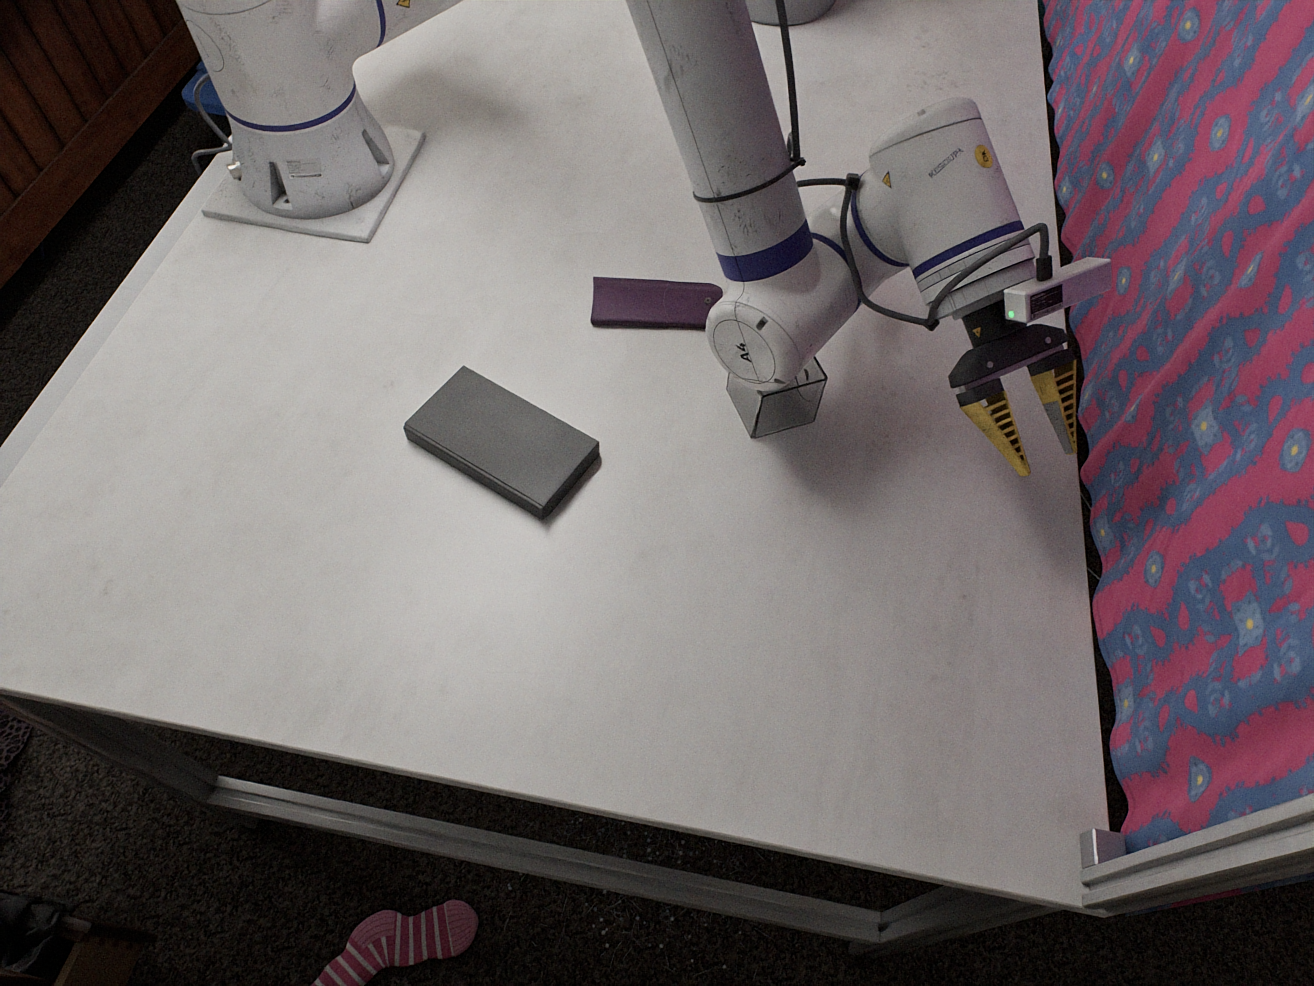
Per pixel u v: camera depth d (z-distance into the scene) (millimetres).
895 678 804
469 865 1440
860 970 1384
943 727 781
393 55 1289
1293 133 666
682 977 1367
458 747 751
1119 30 1087
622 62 1306
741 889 1236
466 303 1029
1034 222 1155
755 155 681
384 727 758
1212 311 742
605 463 917
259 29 896
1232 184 753
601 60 1306
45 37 1858
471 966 1362
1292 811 488
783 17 645
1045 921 1435
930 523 896
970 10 1430
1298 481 583
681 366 993
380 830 1256
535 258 1075
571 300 1040
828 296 773
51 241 2159
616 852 1461
